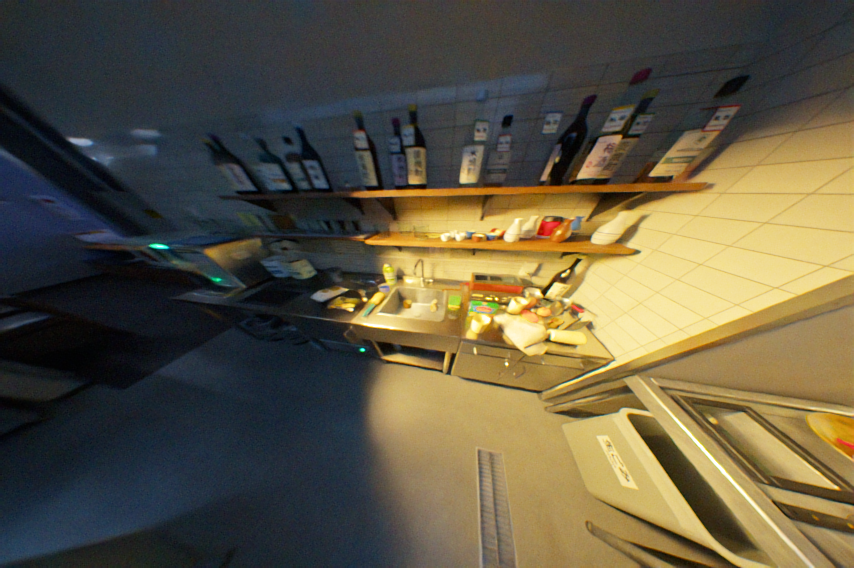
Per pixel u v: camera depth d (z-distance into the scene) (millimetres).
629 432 643
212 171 961
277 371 1370
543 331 705
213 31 577
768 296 367
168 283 2835
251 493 810
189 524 737
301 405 1145
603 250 648
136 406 1162
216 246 1035
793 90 373
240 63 621
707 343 444
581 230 822
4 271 2472
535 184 722
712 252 458
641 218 653
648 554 516
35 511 778
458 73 544
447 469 866
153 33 607
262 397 1196
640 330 601
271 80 639
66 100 828
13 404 1078
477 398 1159
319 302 1010
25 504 796
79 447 976
